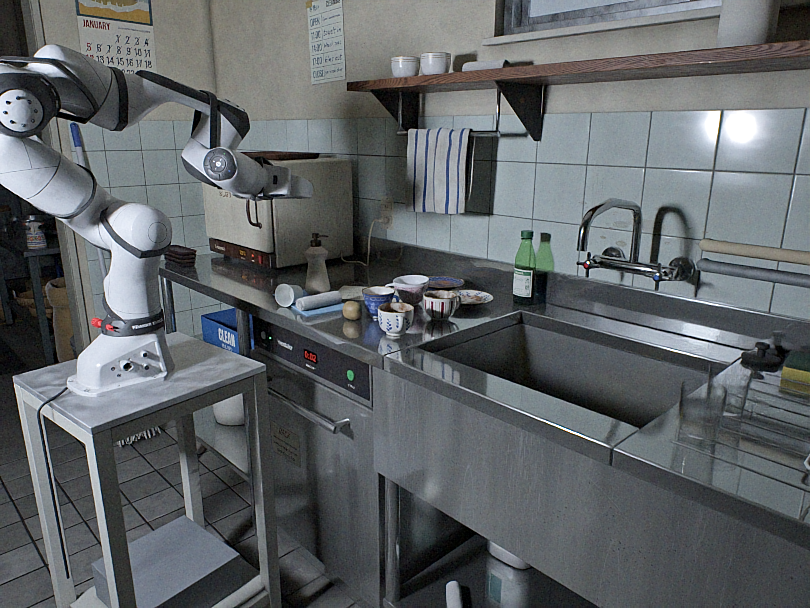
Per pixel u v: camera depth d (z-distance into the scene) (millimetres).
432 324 1461
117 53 2491
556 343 1517
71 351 3072
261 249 1978
